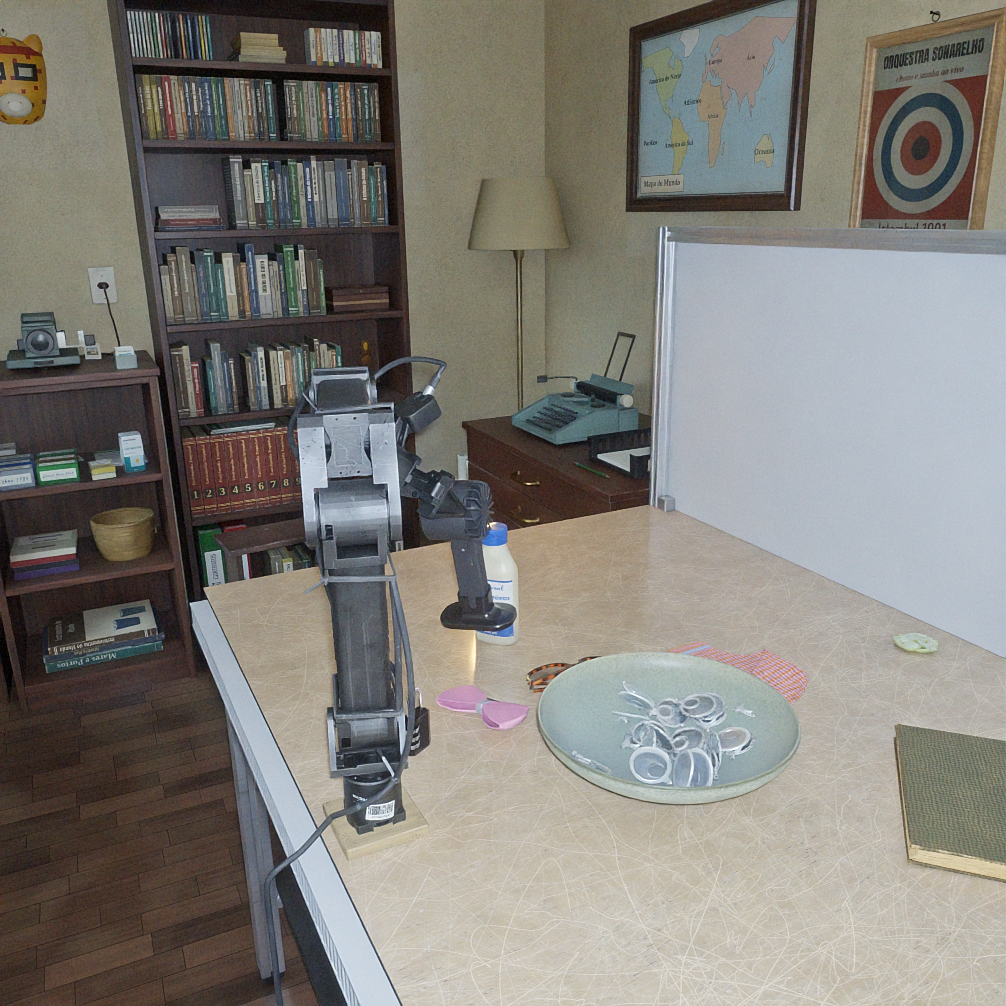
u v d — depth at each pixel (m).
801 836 0.953
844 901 0.863
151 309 2.960
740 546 1.762
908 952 0.803
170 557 2.972
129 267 3.032
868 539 1.507
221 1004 1.796
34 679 2.885
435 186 3.399
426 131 3.330
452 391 3.656
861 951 0.805
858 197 2.184
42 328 2.710
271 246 3.183
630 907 0.861
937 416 1.353
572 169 3.379
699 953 0.807
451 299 3.548
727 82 2.543
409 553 1.757
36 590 2.773
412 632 1.429
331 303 3.132
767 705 1.087
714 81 2.590
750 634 1.401
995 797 0.974
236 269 2.893
